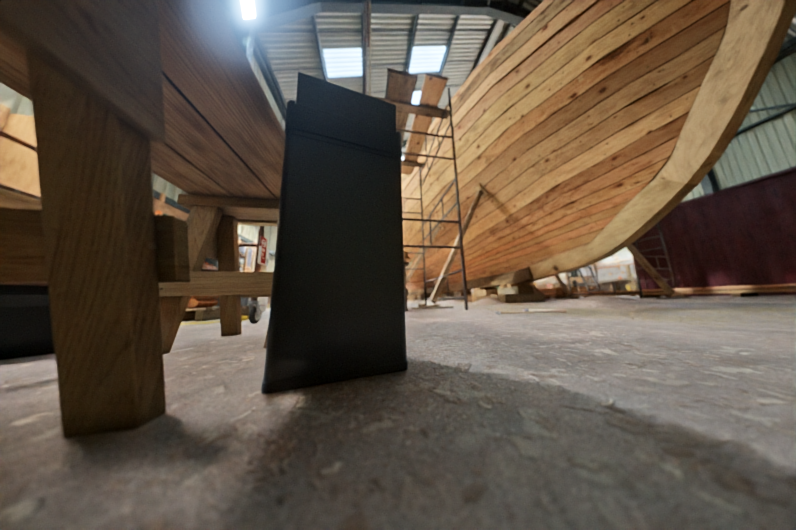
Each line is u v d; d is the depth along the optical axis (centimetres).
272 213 89.2
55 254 21.1
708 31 193.6
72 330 21.8
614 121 241.7
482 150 353.0
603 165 260.6
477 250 497.0
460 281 714.8
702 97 200.9
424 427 22.2
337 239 39.4
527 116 293.0
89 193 21.4
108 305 22.3
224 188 76.6
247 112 46.6
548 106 275.8
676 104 212.0
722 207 483.0
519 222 371.5
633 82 225.3
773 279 421.6
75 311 21.7
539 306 259.0
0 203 85.6
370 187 44.0
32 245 23.2
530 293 453.5
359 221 41.7
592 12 233.8
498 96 309.2
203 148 56.8
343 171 42.3
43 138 20.4
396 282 42.3
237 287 68.4
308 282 36.2
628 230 260.7
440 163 424.7
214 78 39.4
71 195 21.1
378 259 41.7
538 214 339.4
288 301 34.5
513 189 346.6
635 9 216.0
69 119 20.7
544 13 260.3
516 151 317.0
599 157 260.5
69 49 17.0
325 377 34.4
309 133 41.1
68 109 20.6
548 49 262.9
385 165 46.4
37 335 63.7
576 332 74.8
